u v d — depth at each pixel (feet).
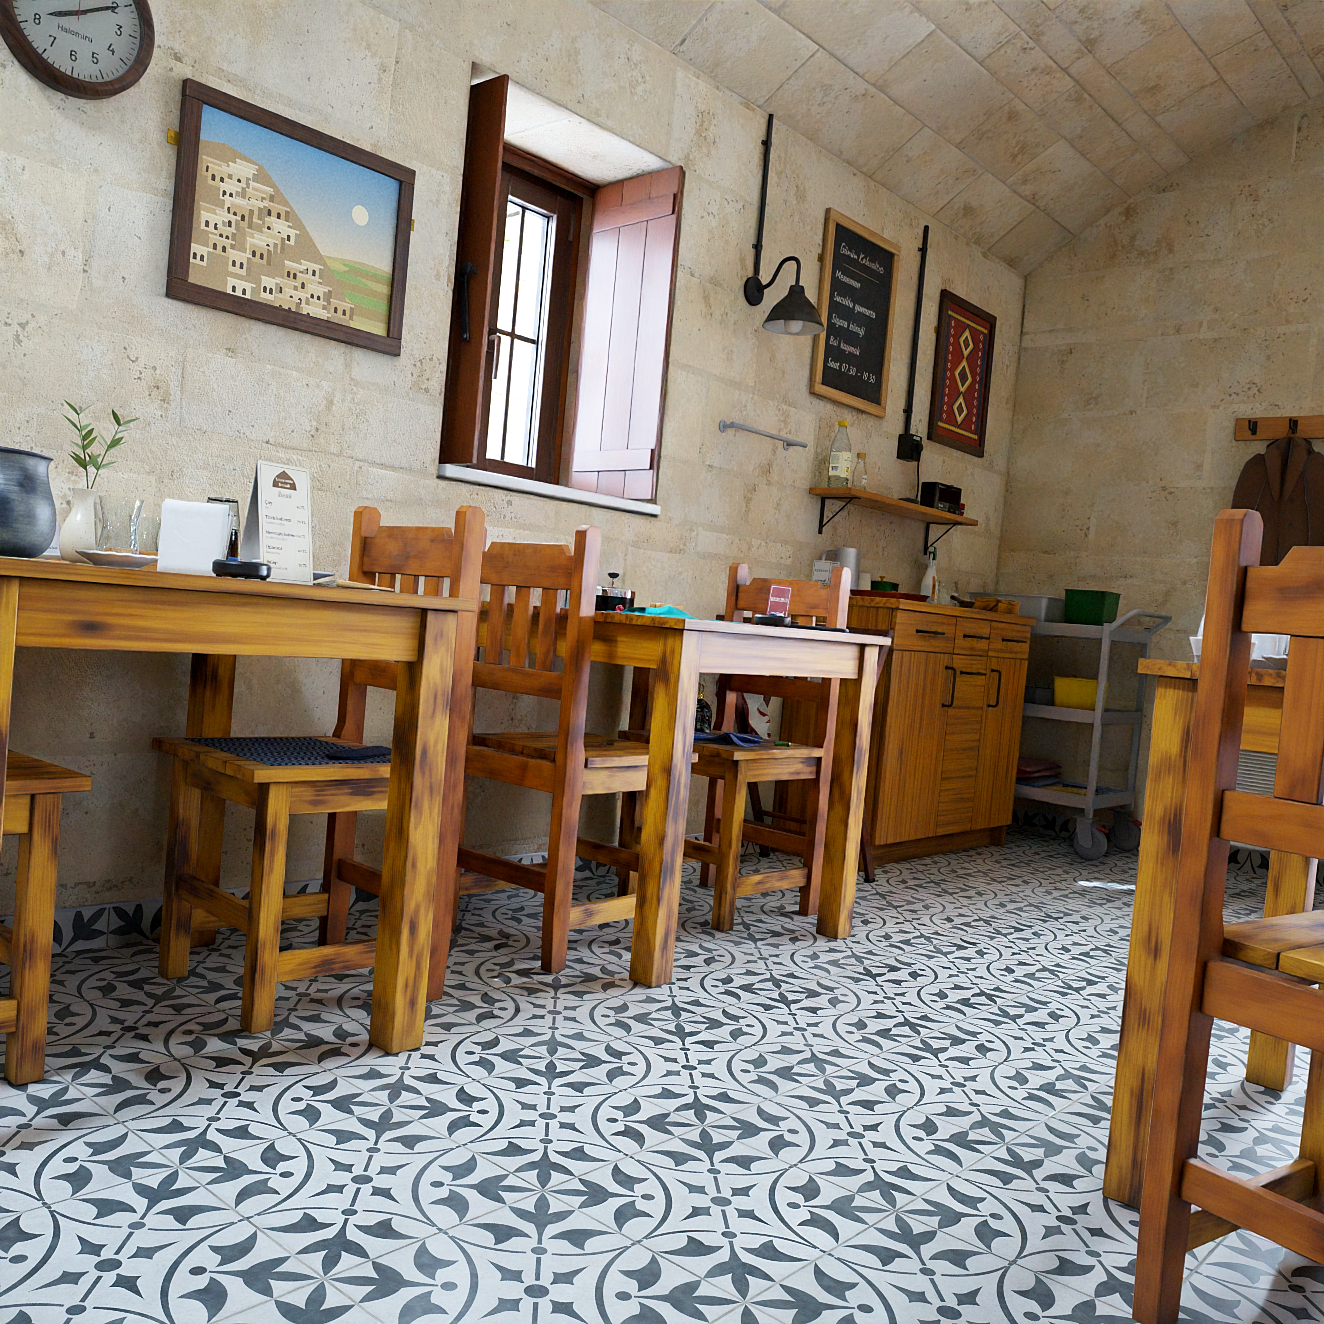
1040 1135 6.155
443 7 9.257
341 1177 5.069
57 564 4.891
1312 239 14.495
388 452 9.252
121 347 7.664
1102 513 16.112
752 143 12.178
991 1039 7.609
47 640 4.990
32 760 6.066
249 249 8.194
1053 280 16.666
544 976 8.113
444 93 9.335
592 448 11.874
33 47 6.976
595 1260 4.595
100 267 7.519
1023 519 16.855
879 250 13.994
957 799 13.873
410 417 9.376
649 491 11.294
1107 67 13.235
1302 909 7.037
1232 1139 6.305
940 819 13.607
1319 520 14.018
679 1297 4.391
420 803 6.474
